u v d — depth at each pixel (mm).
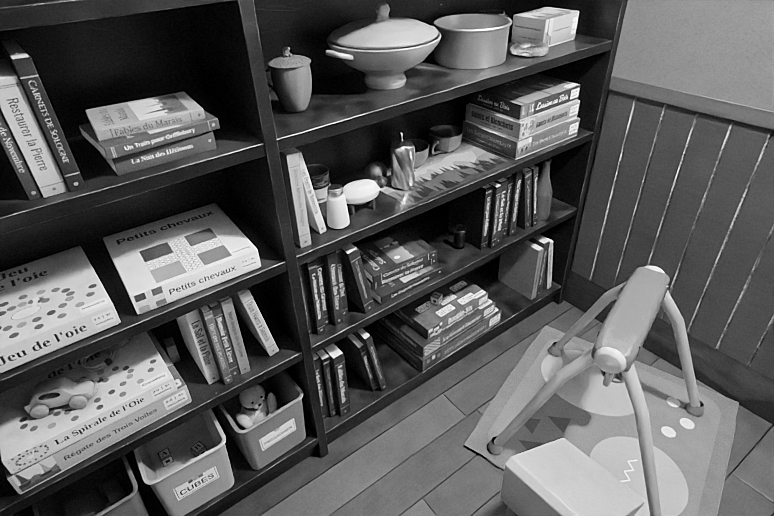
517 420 1522
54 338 976
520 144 1584
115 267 1209
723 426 1680
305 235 1237
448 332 1794
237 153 1012
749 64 1389
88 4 769
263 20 1225
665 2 1495
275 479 1592
